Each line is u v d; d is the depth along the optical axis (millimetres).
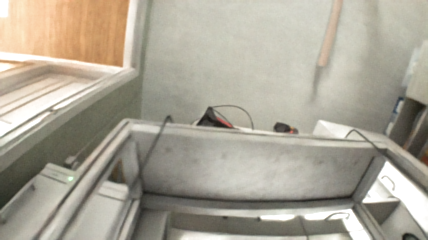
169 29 1752
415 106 1858
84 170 293
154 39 1787
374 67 1883
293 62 1888
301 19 1710
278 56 1866
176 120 2143
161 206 563
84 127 961
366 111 2119
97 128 1122
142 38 1578
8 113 824
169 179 563
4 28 1585
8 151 433
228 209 569
